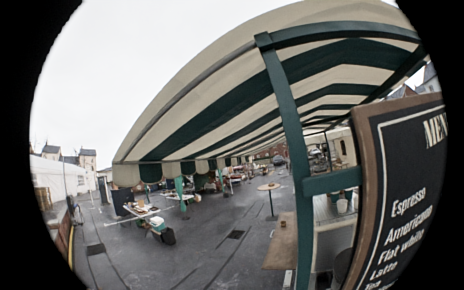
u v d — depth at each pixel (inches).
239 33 8.98
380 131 4.39
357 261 3.70
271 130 50.05
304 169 7.65
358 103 31.61
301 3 6.10
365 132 4.89
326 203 32.79
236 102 20.55
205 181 378.69
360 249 3.91
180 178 171.83
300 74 18.27
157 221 99.00
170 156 34.47
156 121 15.18
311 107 38.46
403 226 2.36
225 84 15.43
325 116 52.64
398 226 2.67
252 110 25.72
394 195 3.46
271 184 136.85
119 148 17.82
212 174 339.08
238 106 22.00
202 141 31.42
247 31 8.97
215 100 17.85
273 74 8.86
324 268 18.79
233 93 17.98
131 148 18.43
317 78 20.61
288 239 43.80
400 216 2.80
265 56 9.18
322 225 22.52
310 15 7.37
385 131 4.21
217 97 17.36
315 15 7.29
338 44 11.46
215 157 60.92
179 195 163.67
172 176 37.34
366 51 10.80
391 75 11.73
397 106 3.66
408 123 3.18
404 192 3.01
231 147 51.00
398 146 3.66
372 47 9.26
